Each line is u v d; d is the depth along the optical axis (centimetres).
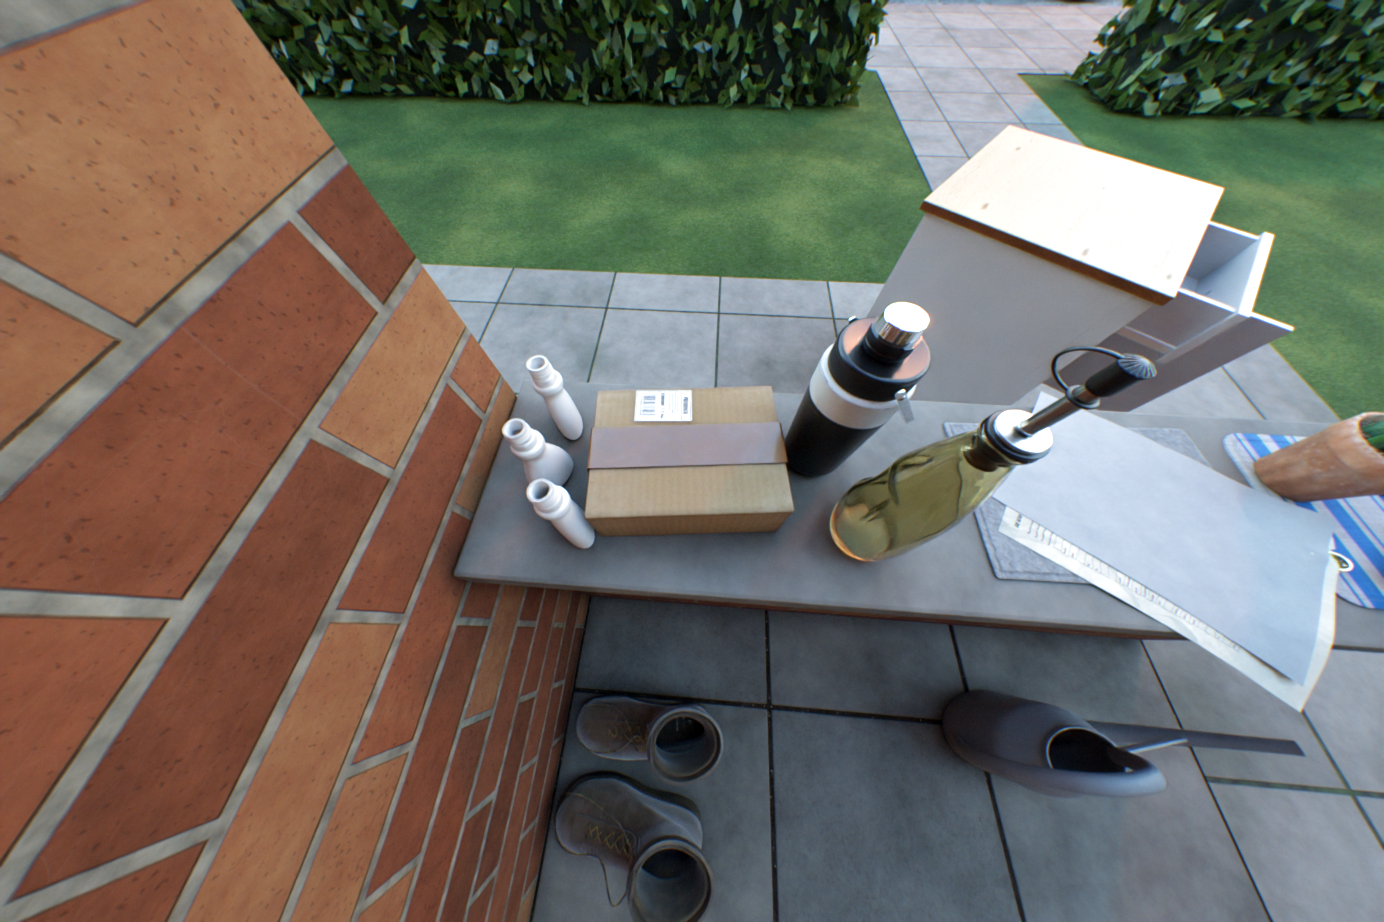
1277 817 68.8
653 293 140.2
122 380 15.0
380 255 26.4
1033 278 63.1
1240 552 36.3
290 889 23.0
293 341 21.2
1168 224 61.7
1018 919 62.8
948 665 80.9
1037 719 62.1
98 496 14.6
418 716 33.2
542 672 61.7
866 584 35.4
